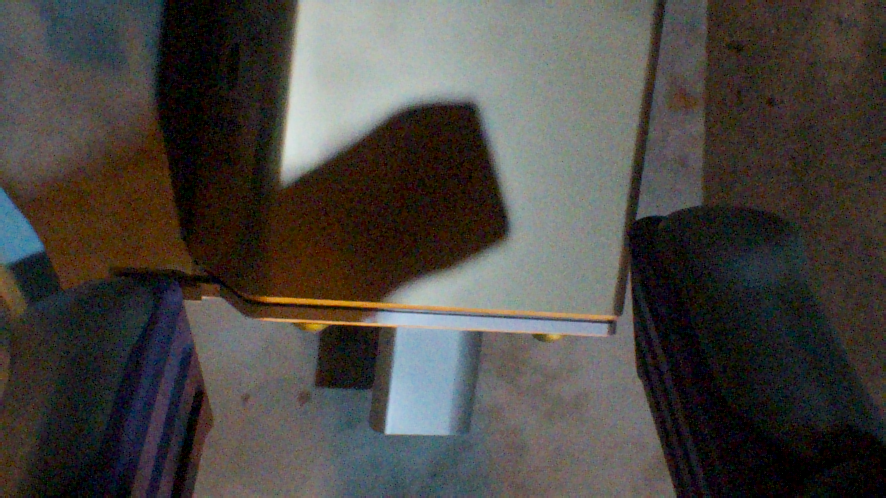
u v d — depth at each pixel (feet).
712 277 0.351
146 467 0.337
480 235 0.508
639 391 0.656
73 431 0.330
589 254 0.525
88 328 0.364
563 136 0.513
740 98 4.082
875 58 4.233
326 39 0.476
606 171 0.522
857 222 4.307
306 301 0.490
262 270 0.482
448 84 0.494
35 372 0.358
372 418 0.559
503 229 0.511
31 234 0.409
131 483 0.326
